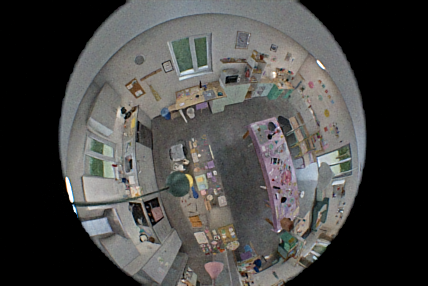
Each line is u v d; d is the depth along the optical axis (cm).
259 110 290.6
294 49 117.6
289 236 110.4
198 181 125.1
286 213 122.3
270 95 291.0
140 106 208.8
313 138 223.9
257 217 185.8
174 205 202.1
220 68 197.2
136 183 135.9
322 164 55.3
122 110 156.6
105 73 61.0
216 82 221.9
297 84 242.4
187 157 155.1
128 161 162.5
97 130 78.9
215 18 74.3
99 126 77.7
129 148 159.8
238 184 221.4
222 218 121.4
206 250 93.7
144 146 206.7
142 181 156.4
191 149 156.7
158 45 95.0
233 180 225.2
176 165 150.0
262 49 146.8
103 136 98.3
